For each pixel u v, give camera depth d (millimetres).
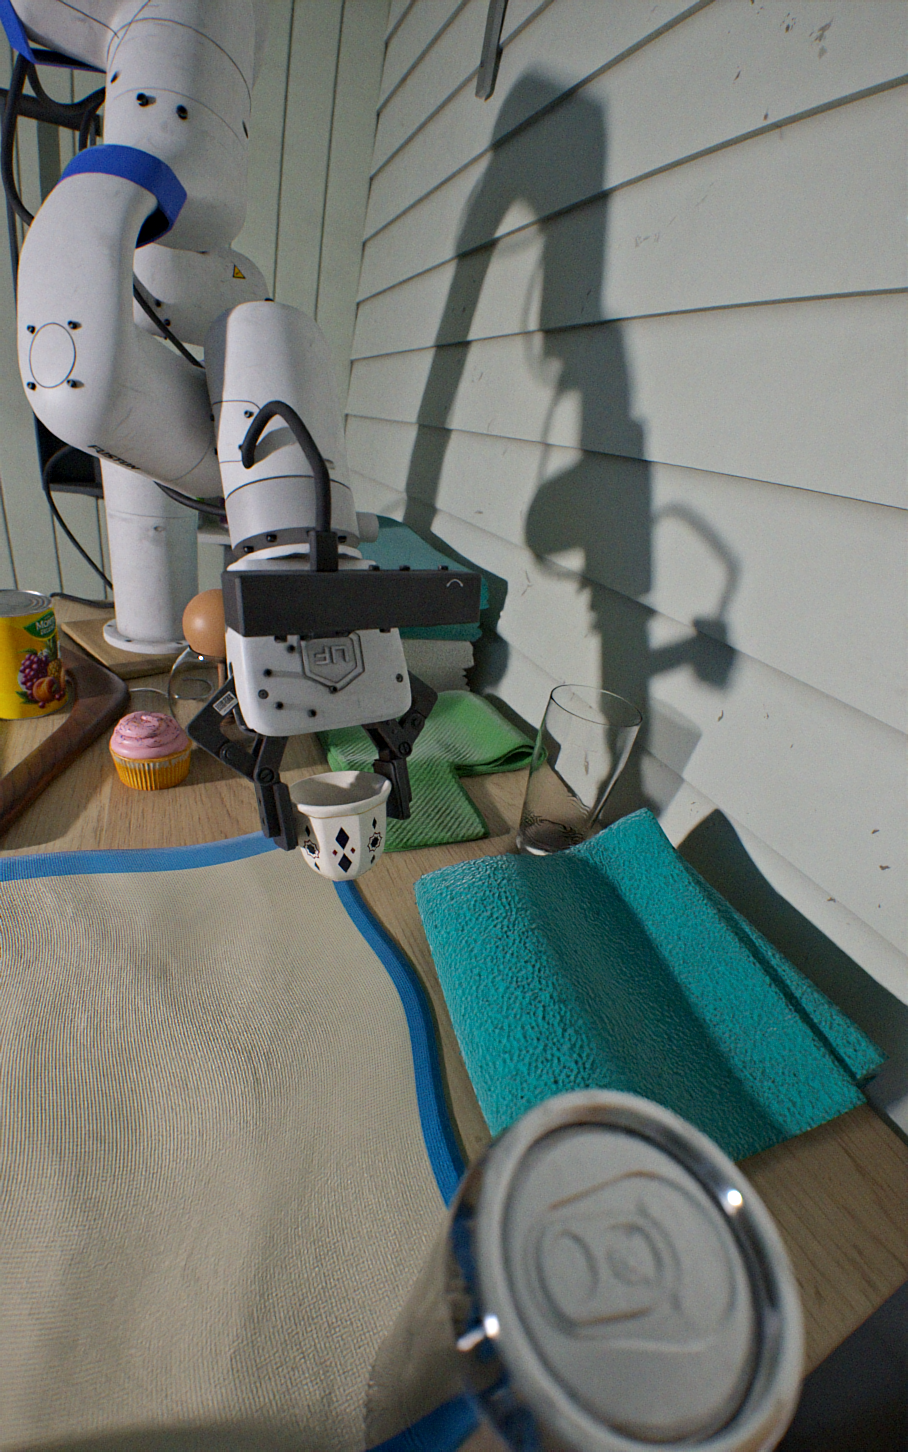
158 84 275
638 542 470
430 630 642
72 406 264
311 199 1016
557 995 270
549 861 359
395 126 905
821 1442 336
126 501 563
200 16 276
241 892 366
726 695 402
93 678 554
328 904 371
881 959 313
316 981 318
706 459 399
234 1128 243
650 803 476
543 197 550
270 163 964
